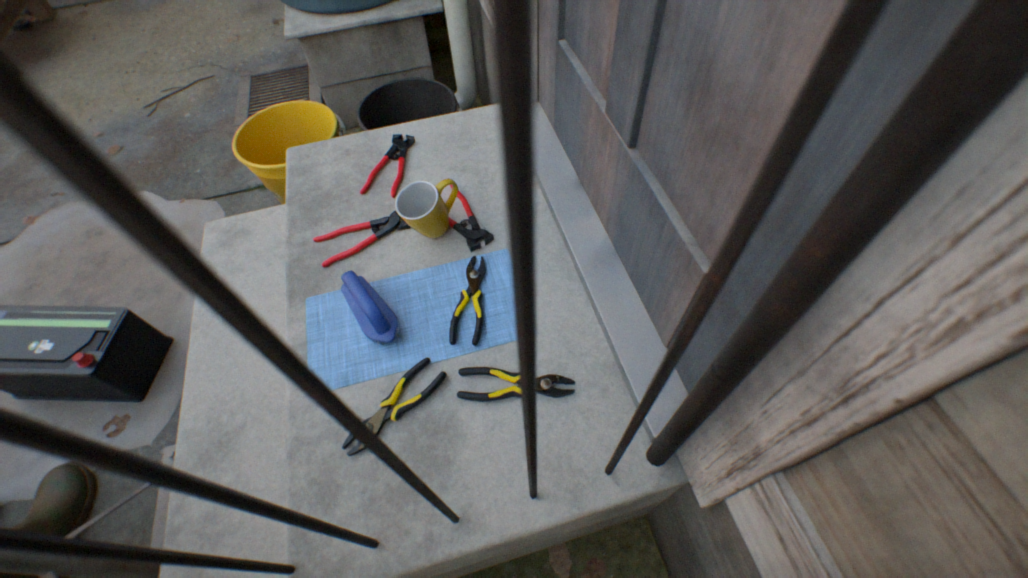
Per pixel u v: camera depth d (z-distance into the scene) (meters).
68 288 1.397
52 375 1.060
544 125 1.151
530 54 0.130
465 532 0.682
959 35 0.186
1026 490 0.260
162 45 2.187
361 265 0.963
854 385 0.335
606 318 0.844
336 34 1.490
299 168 1.135
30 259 1.466
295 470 0.738
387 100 1.517
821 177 0.388
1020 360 0.252
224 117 1.853
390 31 1.530
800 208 0.419
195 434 0.956
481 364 0.831
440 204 0.915
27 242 1.508
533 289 0.228
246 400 0.994
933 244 0.255
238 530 0.853
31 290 1.397
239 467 0.916
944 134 0.205
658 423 0.735
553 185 1.035
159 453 1.114
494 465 0.734
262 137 1.459
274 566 0.609
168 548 0.839
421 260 0.965
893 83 0.310
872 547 0.396
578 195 1.015
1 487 1.078
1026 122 0.202
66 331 1.106
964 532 0.309
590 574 0.947
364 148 1.168
